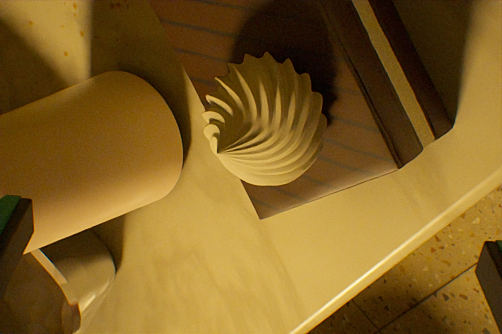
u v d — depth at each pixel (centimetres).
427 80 21.1
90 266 30.9
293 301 27.5
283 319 28.1
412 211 23.2
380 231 24.1
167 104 28.0
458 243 123.4
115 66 29.0
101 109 25.4
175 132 27.1
